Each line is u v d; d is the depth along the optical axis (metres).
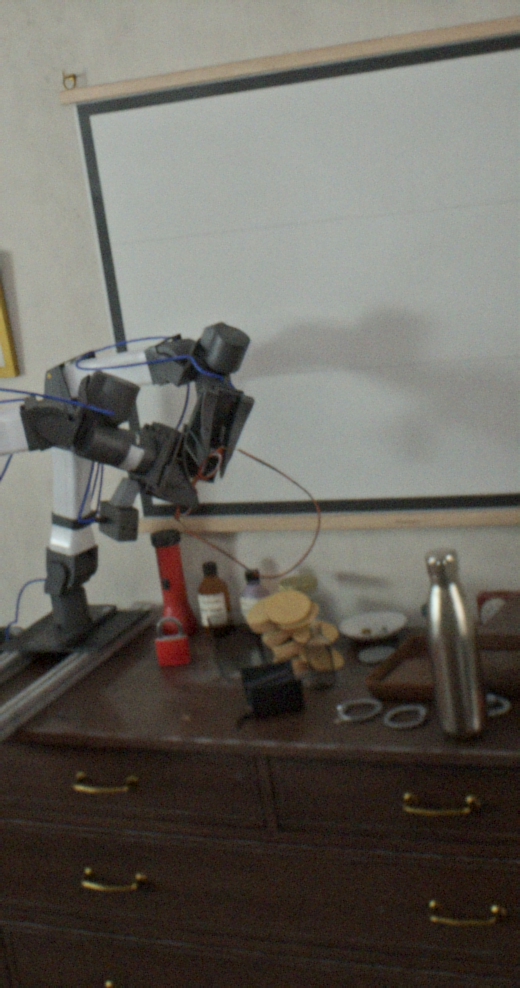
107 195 2.969
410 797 2.298
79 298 3.043
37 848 2.637
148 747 2.481
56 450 2.866
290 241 2.806
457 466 2.707
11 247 3.102
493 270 2.638
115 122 2.943
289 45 2.782
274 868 2.424
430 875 2.299
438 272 2.684
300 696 2.473
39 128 3.041
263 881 2.436
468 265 2.658
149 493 2.452
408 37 2.653
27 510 3.157
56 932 2.640
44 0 3.003
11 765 2.641
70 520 2.875
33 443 2.392
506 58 2.587
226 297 2.878
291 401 2.841
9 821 2.658
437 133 2.657
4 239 3.107
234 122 2.831
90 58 2.971
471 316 2.665
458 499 2.712
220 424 2.597
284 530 2.868
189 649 2.845
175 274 2.921
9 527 3.182
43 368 3.099
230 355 2.633
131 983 2.579
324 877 2.384
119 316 2.987
